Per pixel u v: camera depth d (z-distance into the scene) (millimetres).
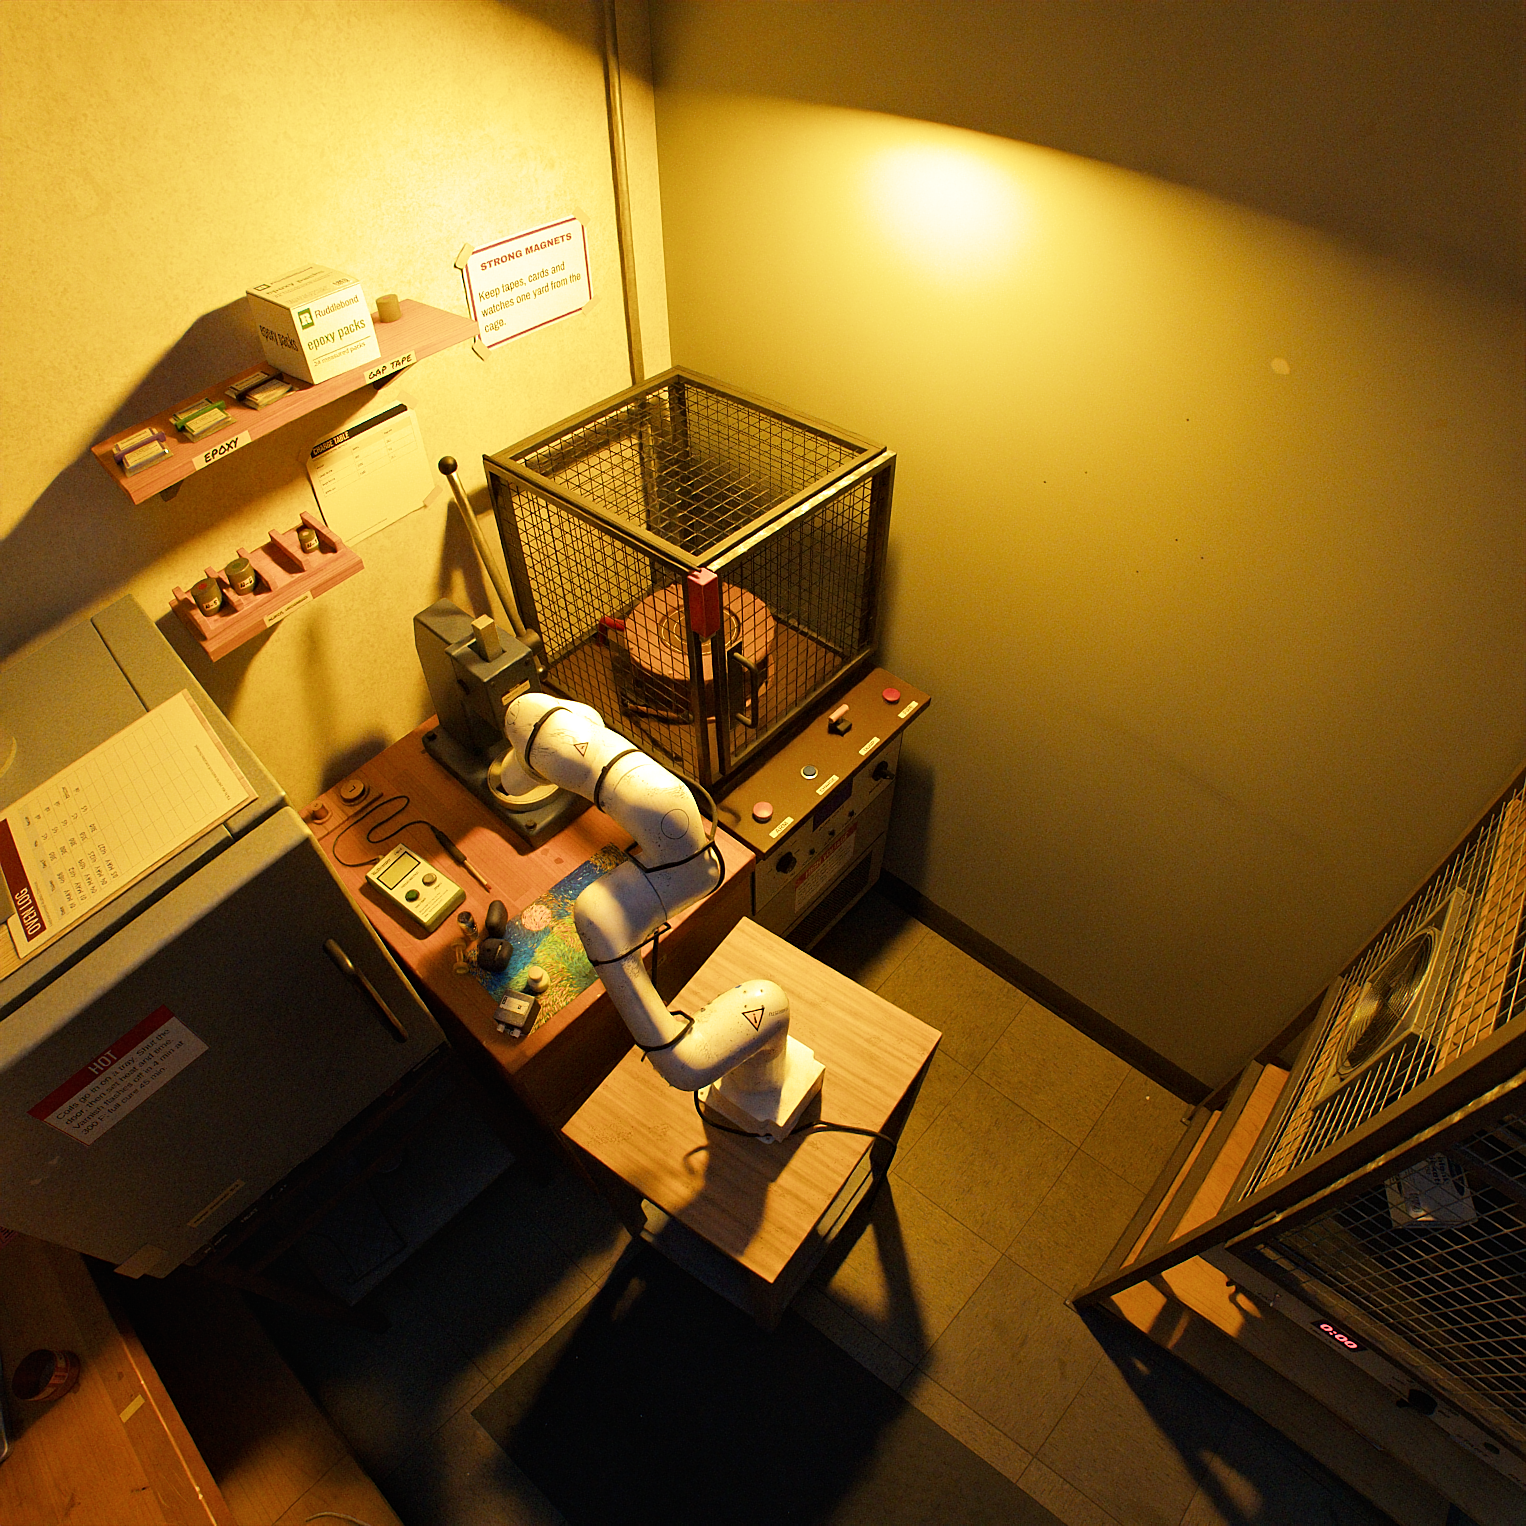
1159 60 820
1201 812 1451
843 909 2137
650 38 1241
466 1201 1613
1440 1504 1244
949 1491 1398
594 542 1820
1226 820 1420
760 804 1532
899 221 1191
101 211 833
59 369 887
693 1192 1133
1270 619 1162
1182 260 955
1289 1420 1349
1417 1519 1233
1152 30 805
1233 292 936
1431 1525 1226
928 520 1513
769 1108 1140
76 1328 880
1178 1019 1796
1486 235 712
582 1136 1184
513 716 1068
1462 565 915
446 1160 1668
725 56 1182
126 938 718
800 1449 1464
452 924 1371
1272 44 739
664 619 1707
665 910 969
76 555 1018
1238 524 1118
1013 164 1022
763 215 1341
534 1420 1494
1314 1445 1317
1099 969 1894
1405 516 938
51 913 722
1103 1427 1460
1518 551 855
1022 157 1007
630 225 1415
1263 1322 1263
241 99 878
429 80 1036
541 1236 1757
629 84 1269
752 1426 1496
